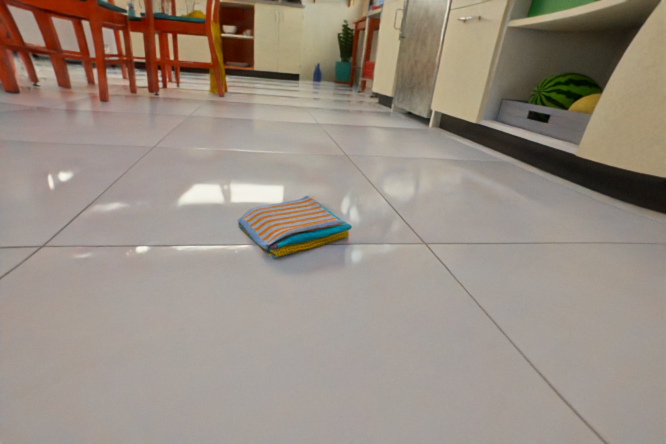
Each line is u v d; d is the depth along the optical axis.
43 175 0.752
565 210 0.825
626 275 0.565
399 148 1.303
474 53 1.442
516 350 0.387
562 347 0.398
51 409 0.287
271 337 0.375
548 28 1.269
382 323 0.410
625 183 0.919
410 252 0.573
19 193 0.658
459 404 0.318
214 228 0.593
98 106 1.604
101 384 0.306
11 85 1.670
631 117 0.853
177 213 0.635
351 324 0.403
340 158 1.099
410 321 0.417
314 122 1.692
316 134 1.424
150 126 1.293
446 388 0.333
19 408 0.290
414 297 0.461
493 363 0.367
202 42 4.234
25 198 0.640
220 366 0.335
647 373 0.383
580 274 0.554
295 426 0.286
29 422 0.280
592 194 0.963
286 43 4.390
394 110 2.372
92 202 0.650
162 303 0.410
